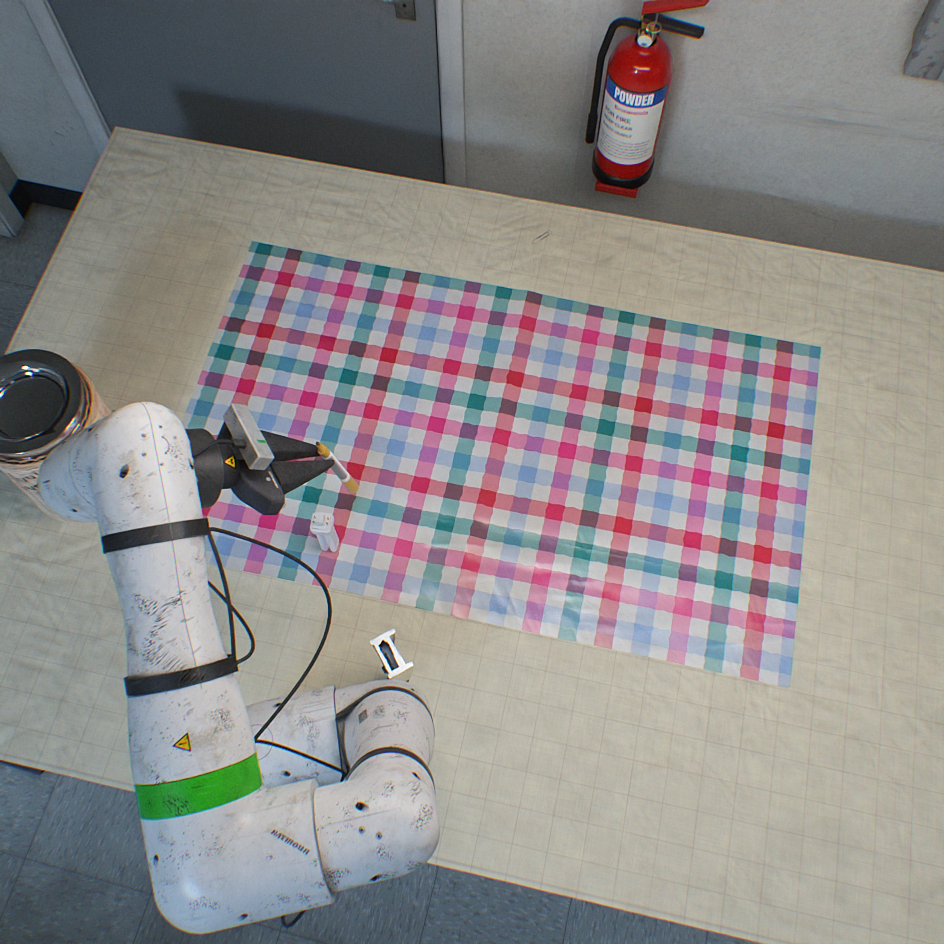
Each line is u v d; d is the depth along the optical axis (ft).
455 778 5.177
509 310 6.376
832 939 4.860
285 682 5.386
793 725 5.288
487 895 7.171
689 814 5.102
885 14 5.712
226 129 8.091
